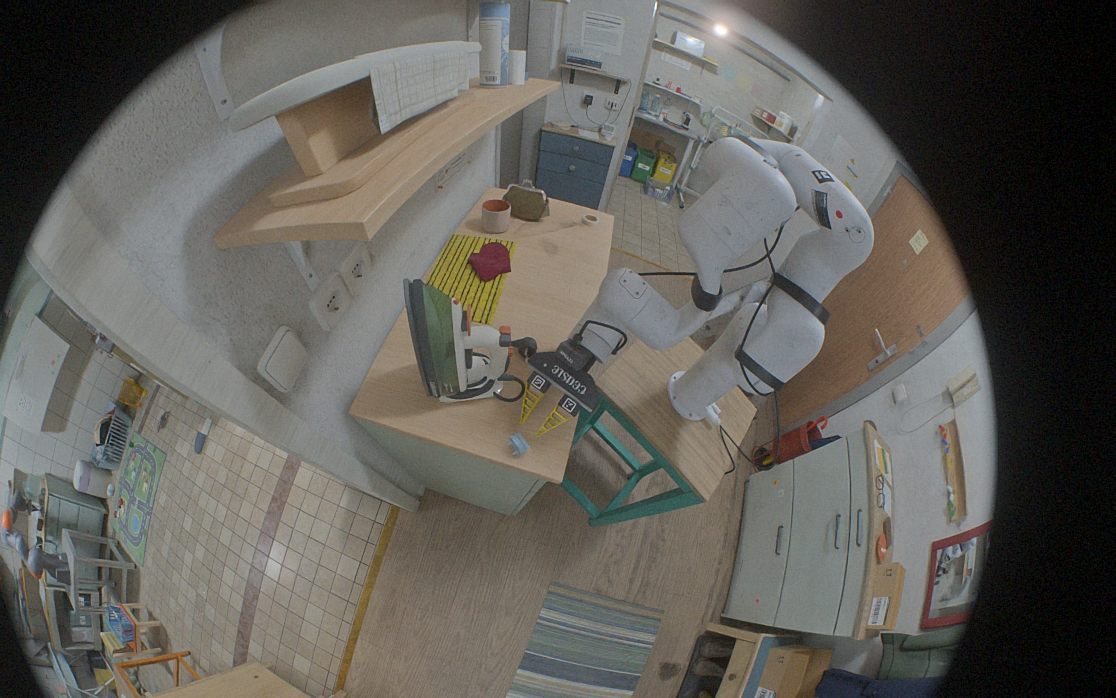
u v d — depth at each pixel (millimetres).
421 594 1316
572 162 1233
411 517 1413
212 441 1514
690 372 578
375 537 1385
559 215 799
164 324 175
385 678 1192
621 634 1252
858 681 297
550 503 1434
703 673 1118
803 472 961
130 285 116
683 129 1532
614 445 1367
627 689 1165
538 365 521
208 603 1233
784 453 1217
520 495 841
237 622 1220
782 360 304
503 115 272
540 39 532
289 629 1237
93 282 70
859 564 503
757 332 354
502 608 1302
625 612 1282
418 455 782
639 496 1441
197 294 209
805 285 238
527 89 337
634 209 2153
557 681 1194
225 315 262
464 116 253
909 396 423
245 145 150
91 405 1141
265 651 1187
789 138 731
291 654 1197
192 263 184
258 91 101
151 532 1322
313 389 494
